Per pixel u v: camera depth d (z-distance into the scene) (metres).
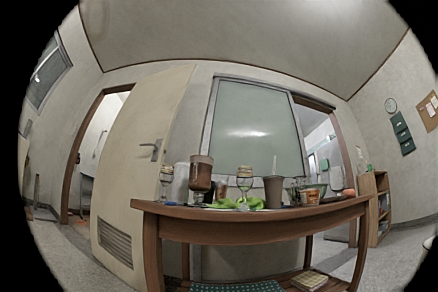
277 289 0.384
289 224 0.280
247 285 0.435
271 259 0.717
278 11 0.781
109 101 1.673
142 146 0.709
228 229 0.258
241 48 1.350
